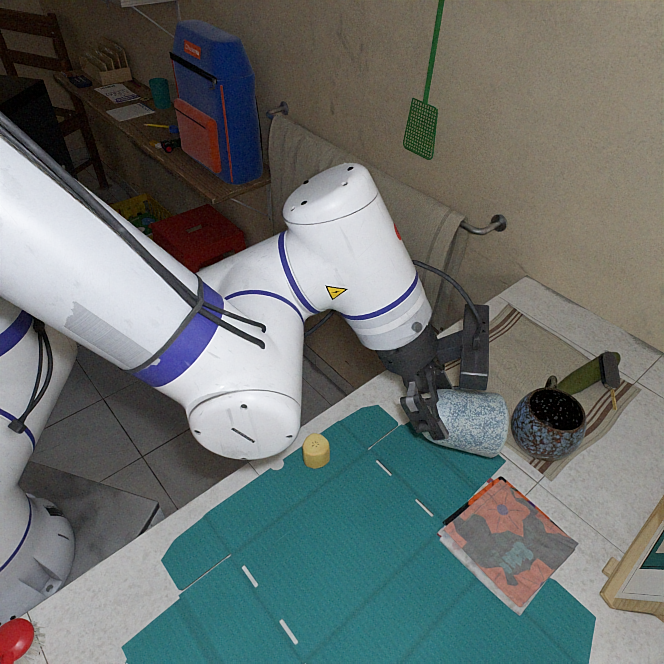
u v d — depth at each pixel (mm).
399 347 588
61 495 791
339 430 803
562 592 645
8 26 2555
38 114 1966
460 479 751
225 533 680
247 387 424
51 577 696
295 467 754
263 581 639
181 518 695
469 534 683
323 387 2043
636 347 969
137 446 1817
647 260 909
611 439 816
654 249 892
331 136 1413
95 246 349
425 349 598
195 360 404
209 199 1564
